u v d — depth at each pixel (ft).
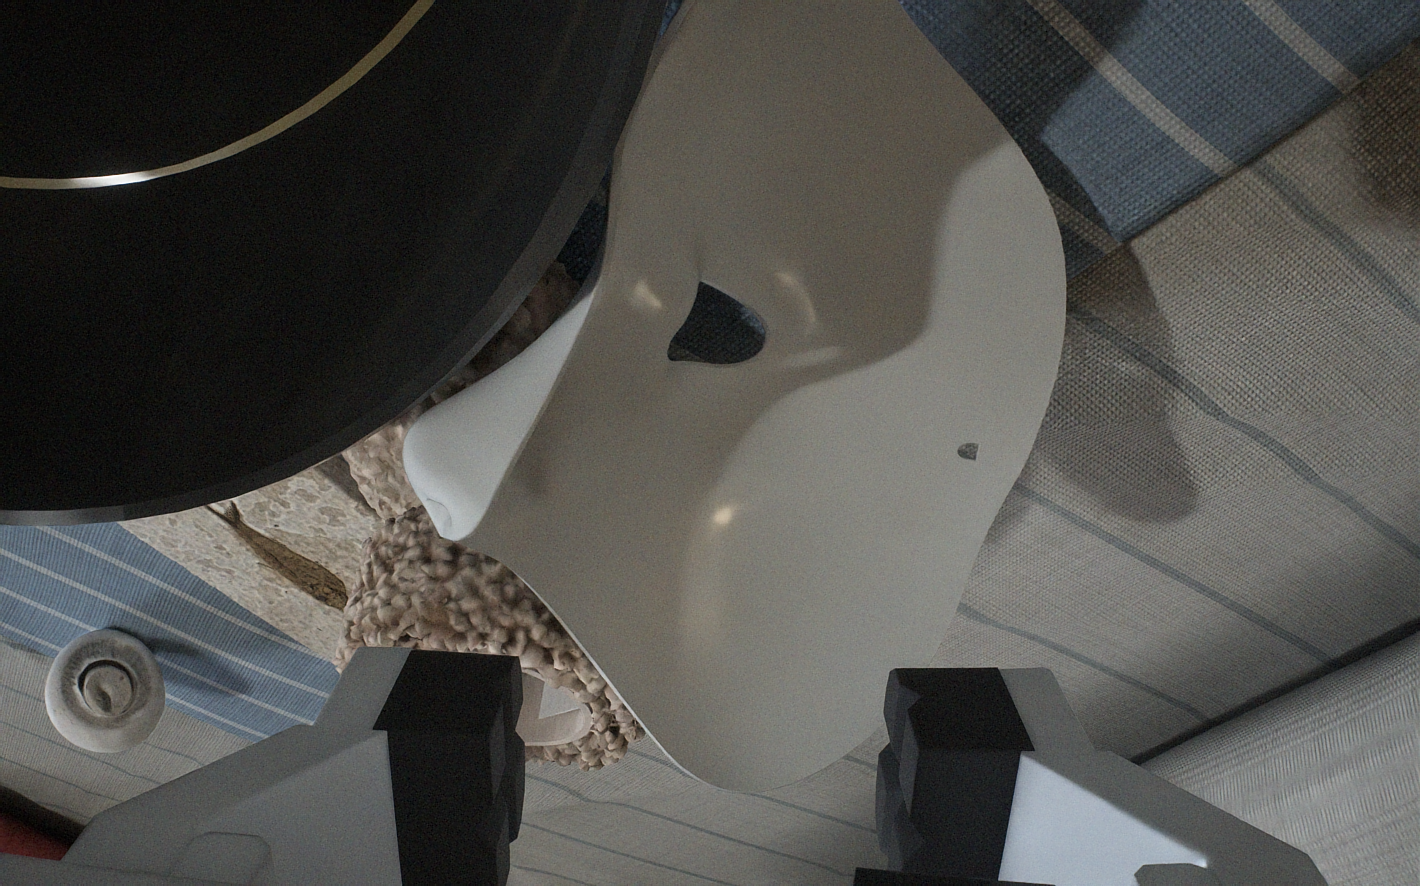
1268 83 0.776
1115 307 0.990
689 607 0.868
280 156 0.851
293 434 0.734
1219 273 0.943
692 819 1.990
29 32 0.784
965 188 0.831
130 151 0.875
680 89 0.667
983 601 1.369
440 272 0.692
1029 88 0.810
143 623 1.568
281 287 0.827
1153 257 0.938
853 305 0.857
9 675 1.818
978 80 0.810
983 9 0.764
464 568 0.823
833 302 0.854
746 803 1.903
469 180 0.708
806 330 0.852
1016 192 0.838
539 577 0.782
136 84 0.823
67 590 1.518
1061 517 1.227
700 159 0.737
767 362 0.840
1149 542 1.251
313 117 0.836
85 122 0.853
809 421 0.884
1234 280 0.946
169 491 0.775
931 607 0.915
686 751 0.858
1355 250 0.911
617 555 0.828
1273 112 0.794
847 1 0.726
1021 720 0.319
